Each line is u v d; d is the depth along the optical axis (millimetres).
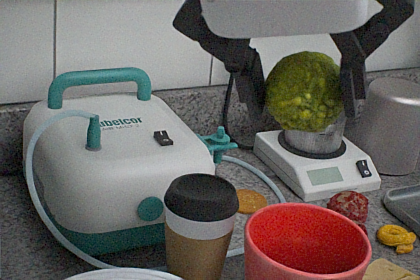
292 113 504
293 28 454
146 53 902
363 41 464
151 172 707
